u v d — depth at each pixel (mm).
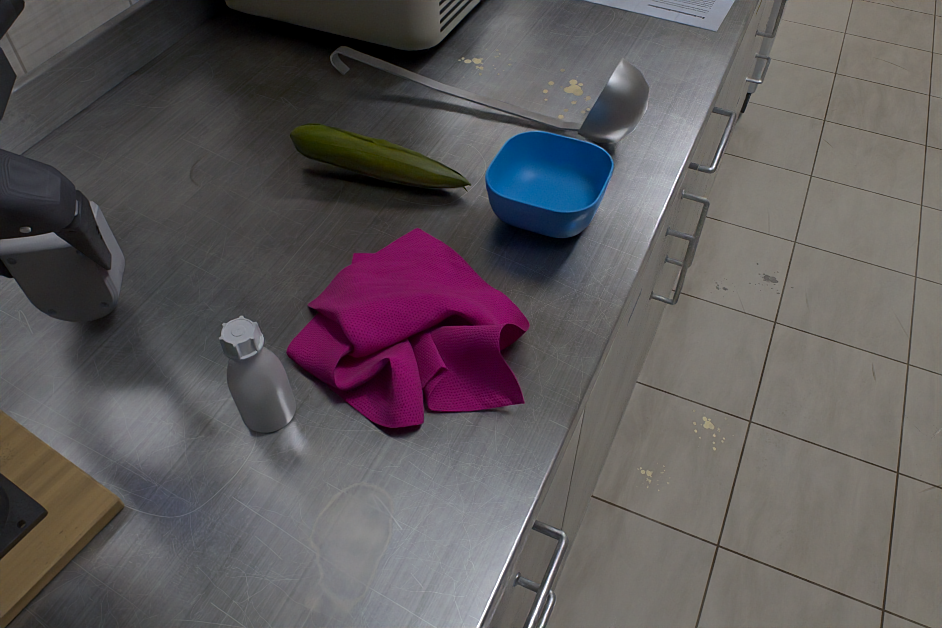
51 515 452
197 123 746
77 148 720
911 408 1560
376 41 808
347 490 478
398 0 757
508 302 578
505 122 743
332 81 795
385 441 502
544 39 852
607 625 1271
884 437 1514
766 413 1555
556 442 501
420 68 811
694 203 1393
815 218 1957
